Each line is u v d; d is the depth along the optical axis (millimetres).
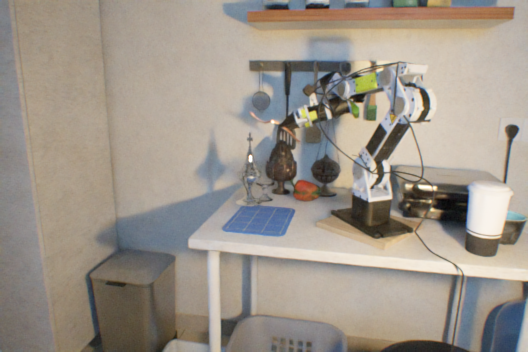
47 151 1294
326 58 1409
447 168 1411
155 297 1484
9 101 1181
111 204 1687
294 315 1682
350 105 1119
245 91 1498
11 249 1316
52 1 1269
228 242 962
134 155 1661
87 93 1481
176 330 1748
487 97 1329
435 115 1378
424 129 1396
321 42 1400
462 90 1340
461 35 1301
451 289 1512
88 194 1525
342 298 1616
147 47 1538
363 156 1004
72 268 1454
